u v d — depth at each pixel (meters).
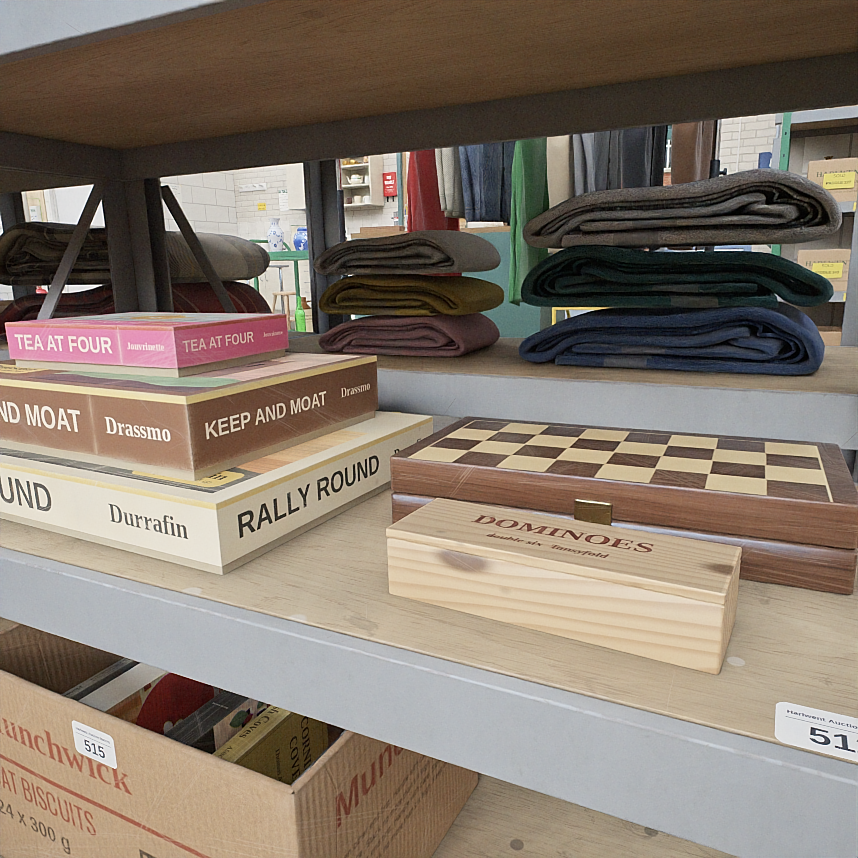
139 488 0.464
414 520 0.418
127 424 0.494
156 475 0.493
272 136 0.783
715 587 0.324
